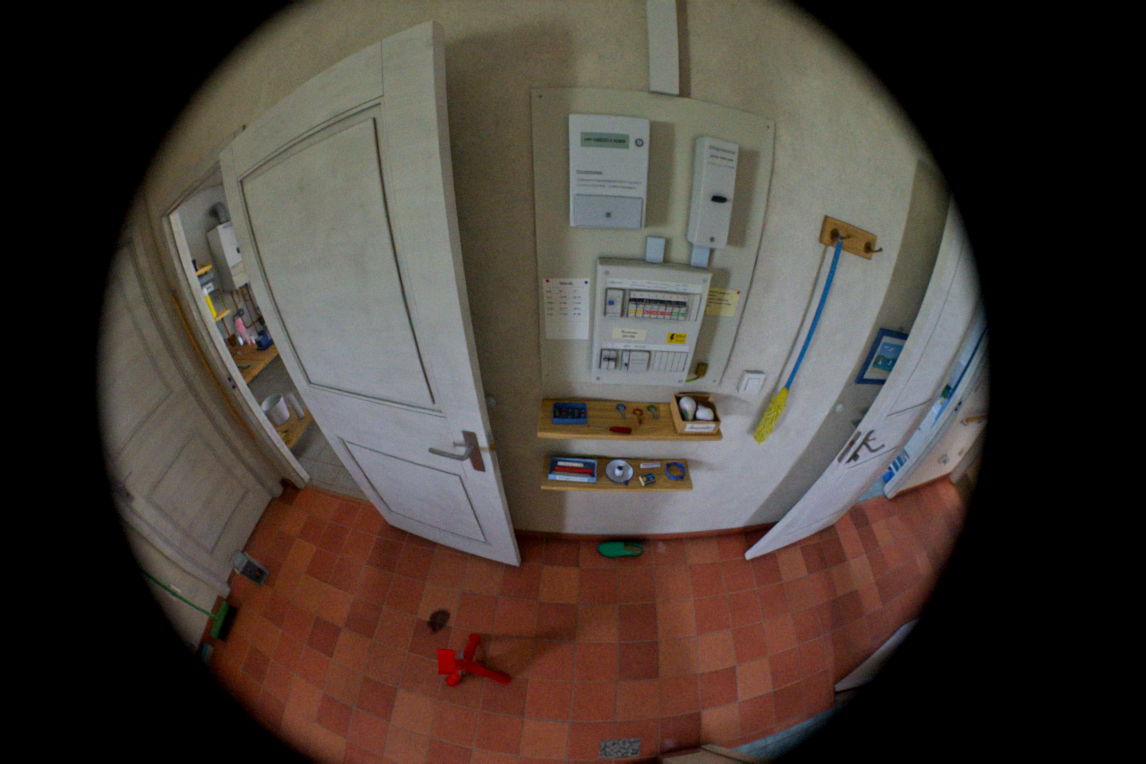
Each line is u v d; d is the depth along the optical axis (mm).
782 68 335
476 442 842
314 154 444
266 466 1611
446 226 501
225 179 491
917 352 493
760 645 933
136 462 613
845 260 575
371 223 527
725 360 816
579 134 485
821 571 1144
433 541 1574
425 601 1281
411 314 652
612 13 347
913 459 1149
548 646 1117
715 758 435
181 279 799
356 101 368
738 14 278
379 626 1130
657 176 560
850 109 326
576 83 464
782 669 782
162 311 784
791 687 680
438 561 1476
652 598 1275
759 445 1036
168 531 730
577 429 870
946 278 337
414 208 490
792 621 976
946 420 873
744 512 1357
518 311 811
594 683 952
